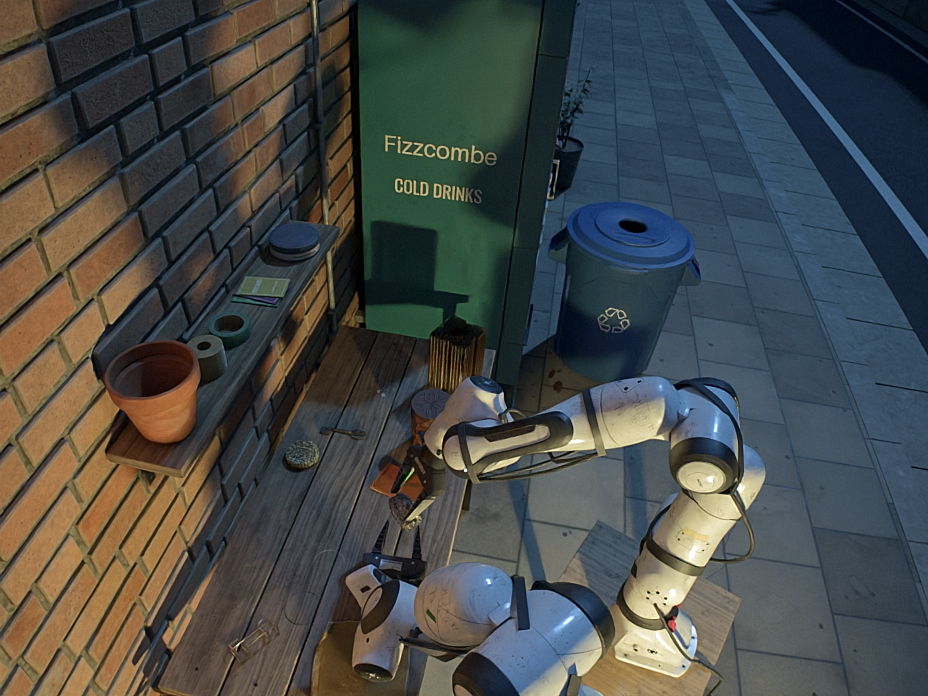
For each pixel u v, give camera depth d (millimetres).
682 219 4578
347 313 2487
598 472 2743
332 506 1593
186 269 1270
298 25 1578
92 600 1110
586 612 756
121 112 996
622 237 2785
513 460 1238
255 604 1378
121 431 1136
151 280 1155
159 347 1119
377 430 1797
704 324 3616
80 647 1085
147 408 1016
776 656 2141
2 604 888
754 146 5842
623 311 2869
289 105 1622
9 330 828
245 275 1527
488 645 731
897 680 2074
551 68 1816
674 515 1165
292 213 1781
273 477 1647
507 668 697
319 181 1945
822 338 3597
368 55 1882
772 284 4001
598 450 1078
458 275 2326
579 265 2850
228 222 1415
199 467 1468
